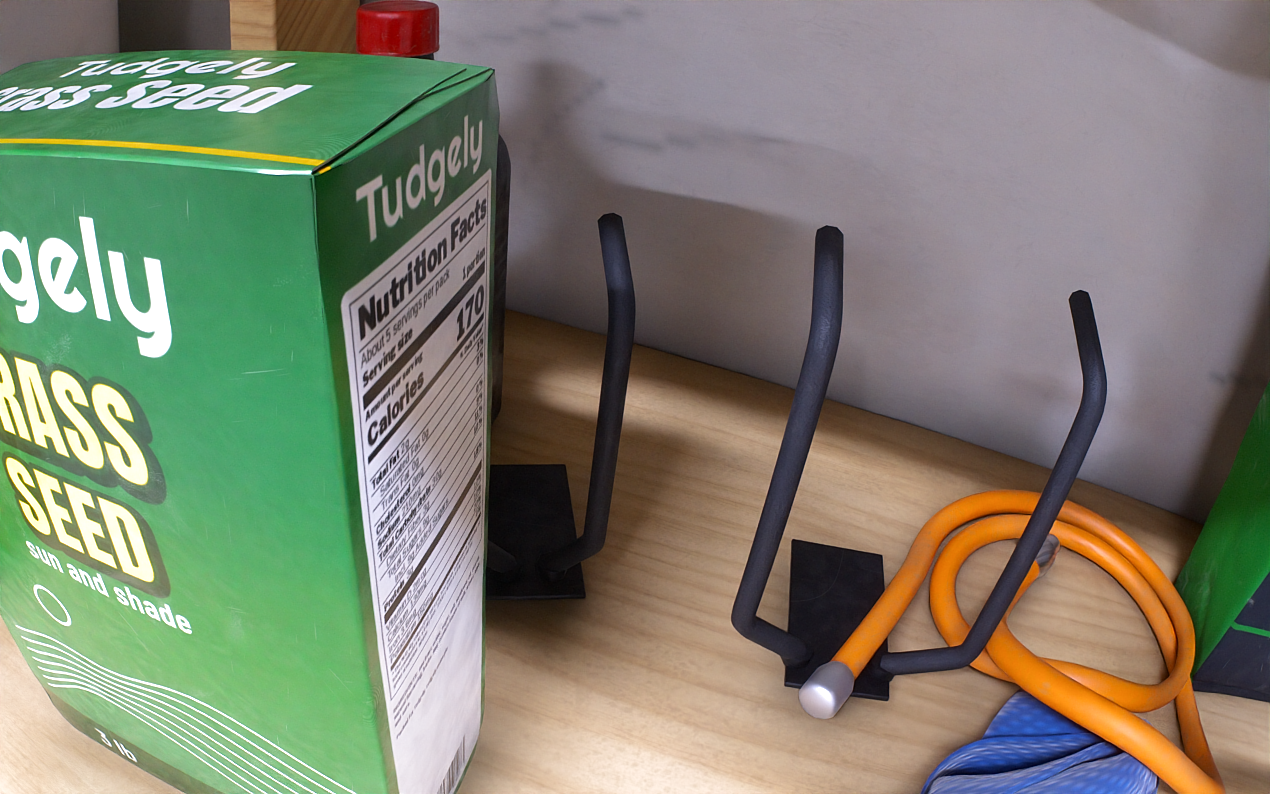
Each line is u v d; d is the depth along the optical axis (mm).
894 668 320
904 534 422
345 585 163
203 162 121
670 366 546
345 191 126
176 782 276
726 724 326
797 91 437
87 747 289
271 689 198
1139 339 403
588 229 541
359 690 185
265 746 220
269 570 170
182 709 228
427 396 176
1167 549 404
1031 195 402
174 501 169
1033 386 457
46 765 276
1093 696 234
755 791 299
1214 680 294
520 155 533
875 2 389
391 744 205
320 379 136
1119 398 428
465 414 204
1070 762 233
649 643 361
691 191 497
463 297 184
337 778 216
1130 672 328
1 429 182
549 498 414
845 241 471
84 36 430
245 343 137
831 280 250
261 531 164
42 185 134
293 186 119
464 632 249
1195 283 362
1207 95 299
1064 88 358
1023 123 383
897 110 417
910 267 460
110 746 286
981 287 444
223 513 165
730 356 544
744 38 434
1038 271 421
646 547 410
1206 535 331
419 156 146
